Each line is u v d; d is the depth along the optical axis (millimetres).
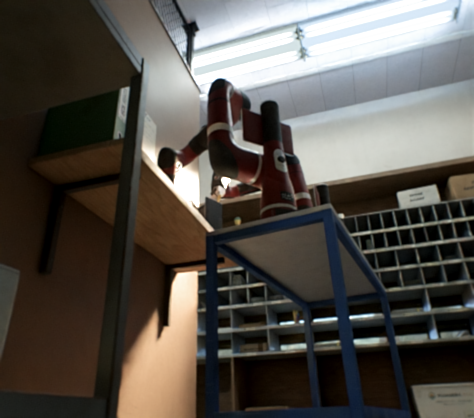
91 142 1248
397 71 3910
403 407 1918
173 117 2502
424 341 2916
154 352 1811
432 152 3820
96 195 1431
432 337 3142
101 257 1551
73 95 908
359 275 1927
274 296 3410
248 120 1722
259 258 1693
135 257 1791
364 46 3639
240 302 3744
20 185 1221
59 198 1336
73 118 1318
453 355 3162
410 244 3459
